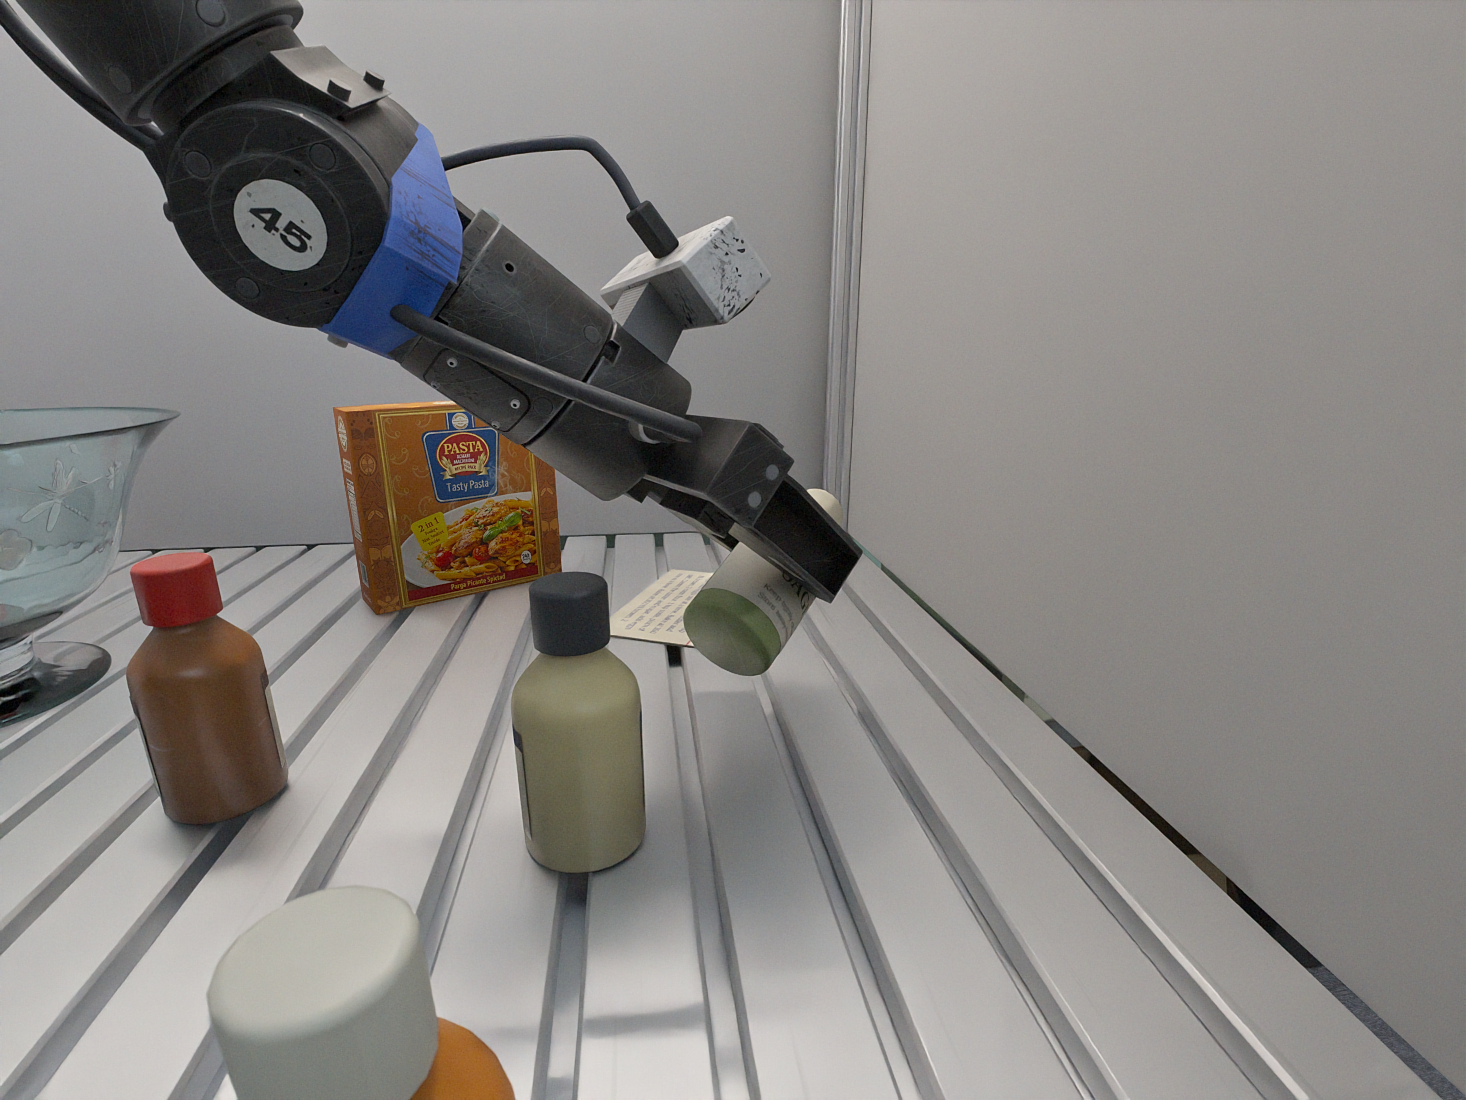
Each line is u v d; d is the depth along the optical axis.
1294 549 0.201
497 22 0.511
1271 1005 0.183
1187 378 0.239
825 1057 0.172
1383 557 0.176
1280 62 0.196
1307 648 0.198
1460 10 0.150
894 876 0.232
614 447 0.245
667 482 0.238
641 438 0.238
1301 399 0.197
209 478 0.577
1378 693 0.178
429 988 0.095
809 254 0.589
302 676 0.367
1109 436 0.281
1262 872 0.215
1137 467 0.266
